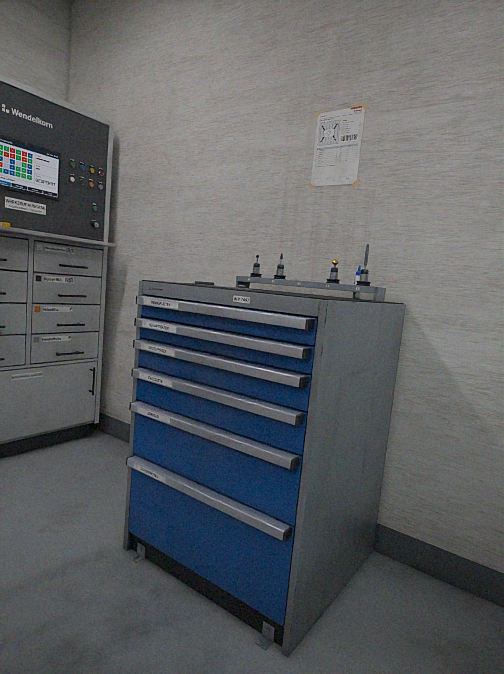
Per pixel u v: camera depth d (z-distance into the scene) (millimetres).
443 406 1572
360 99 1702
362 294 1731
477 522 1523
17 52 2559
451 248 1534
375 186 1682
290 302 1152
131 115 2484
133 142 2483
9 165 2049
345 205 1756
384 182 1661
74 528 1715
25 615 1269
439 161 1544
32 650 1156
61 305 2365
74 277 2404
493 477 1488
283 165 1916
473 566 1536
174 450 1433
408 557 1669
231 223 2098
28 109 2090
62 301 2367
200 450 1365
